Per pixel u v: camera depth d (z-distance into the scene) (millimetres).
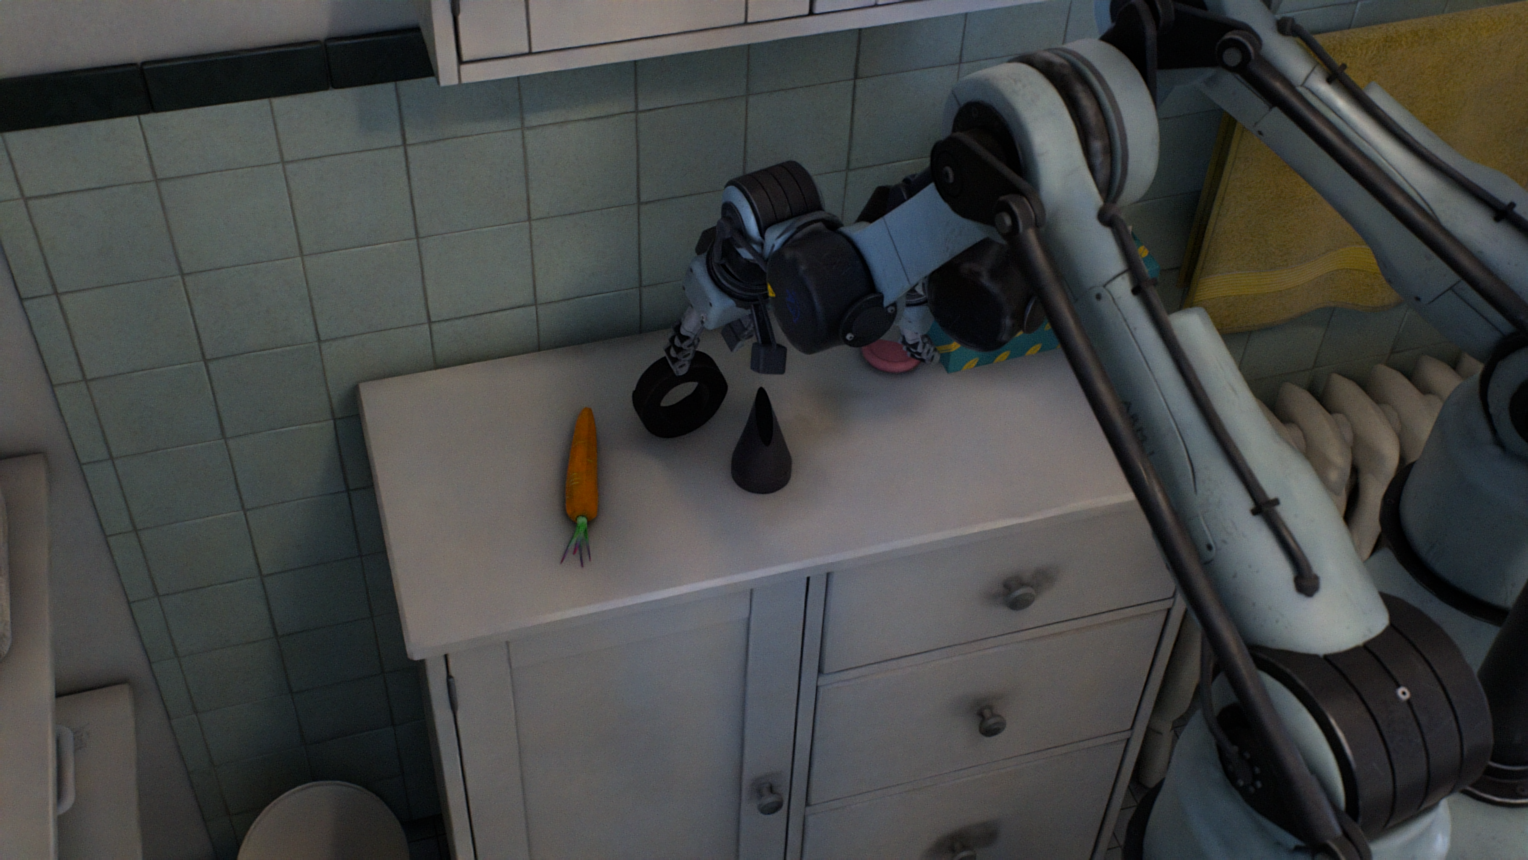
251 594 1976
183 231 1614
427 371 1783
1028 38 1740
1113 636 1882
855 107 1738
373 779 2285
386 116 1590
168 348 1702
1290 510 909
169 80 1501
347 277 1704
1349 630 898
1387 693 881
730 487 1682
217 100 1527
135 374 1713
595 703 1709
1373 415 2101
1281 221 1901
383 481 1675
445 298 1757
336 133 1587
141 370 1714
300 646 2062
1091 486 1697
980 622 1791
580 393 1767
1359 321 2209
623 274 1803
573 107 1641
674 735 1786
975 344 1418
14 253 1580
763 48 1656
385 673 2143
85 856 1858
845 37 1675
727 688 1756
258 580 1964
